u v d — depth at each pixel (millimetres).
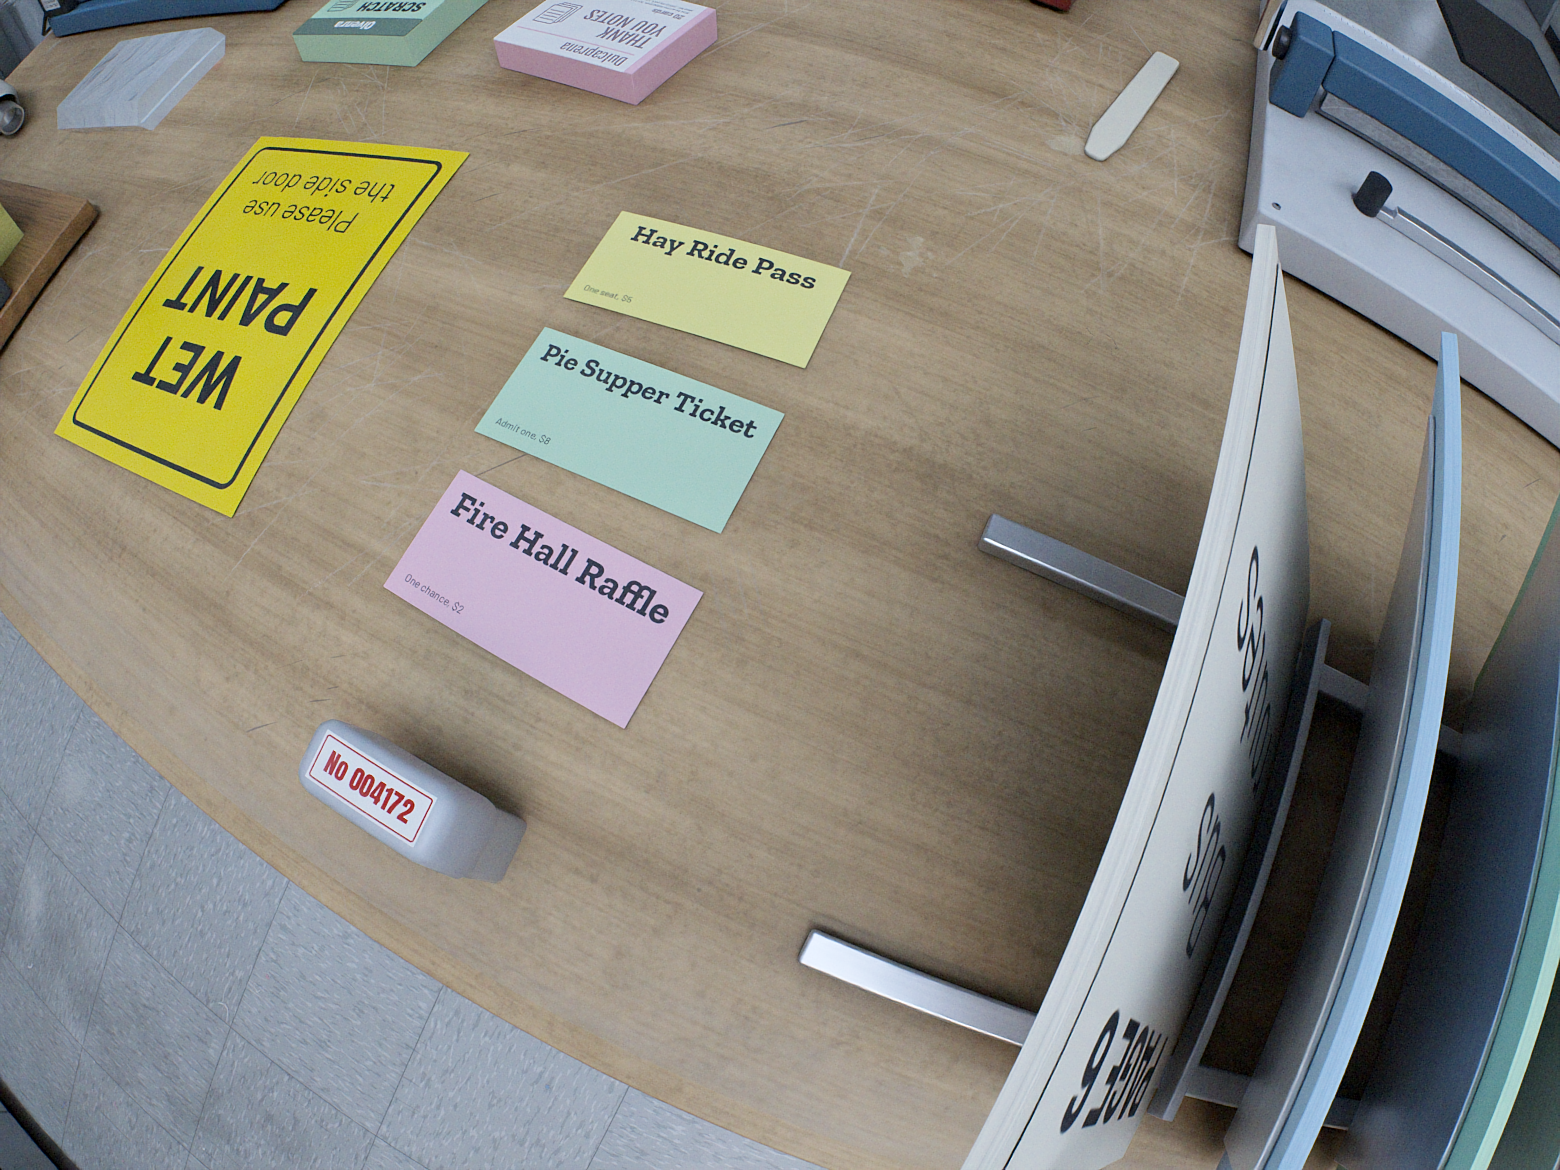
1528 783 219
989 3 587
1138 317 468
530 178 504
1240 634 233
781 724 386
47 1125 943
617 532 417
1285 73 464
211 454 433
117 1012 1067
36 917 1110
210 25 630
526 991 341
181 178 529
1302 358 464
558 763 378
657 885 360
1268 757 349
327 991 1126
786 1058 334
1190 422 444
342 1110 1054
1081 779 377
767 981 346
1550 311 444
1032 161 513
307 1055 1083
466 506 420
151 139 557
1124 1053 226
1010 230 489
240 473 428
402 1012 1123
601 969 346
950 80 543
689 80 539
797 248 480
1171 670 185
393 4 548
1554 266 465
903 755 381
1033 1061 154
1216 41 591
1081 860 364
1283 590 305
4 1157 728
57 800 1200
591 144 515
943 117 527
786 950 351
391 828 282
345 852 360
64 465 434
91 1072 1012
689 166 505
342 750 292
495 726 383
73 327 478
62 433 442
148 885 1161
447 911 353
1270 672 307
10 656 1297
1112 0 603
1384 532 423
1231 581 208
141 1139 977
